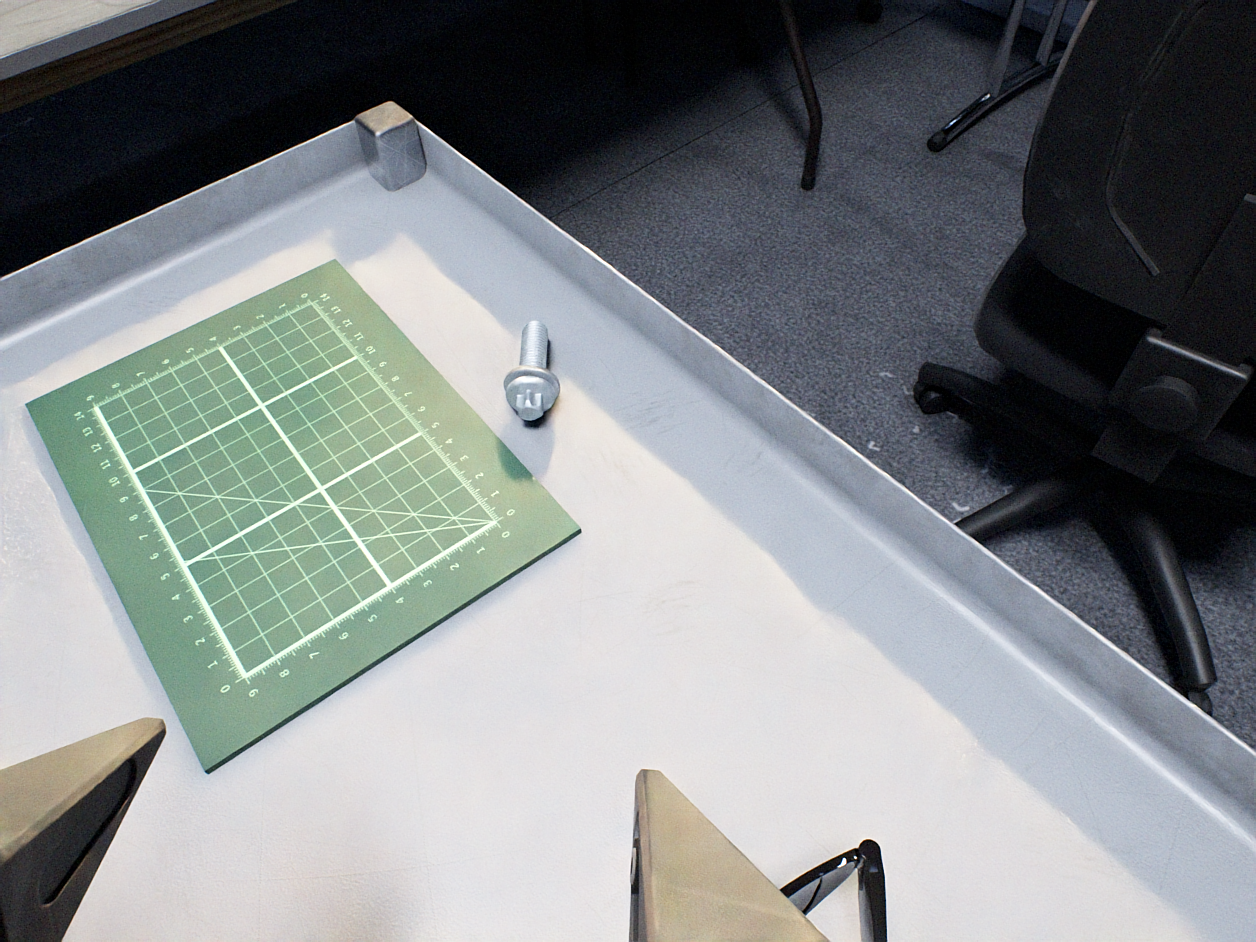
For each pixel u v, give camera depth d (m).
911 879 0.235
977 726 0.259
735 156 1.962
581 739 0.261
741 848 0.241
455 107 2.127
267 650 0.280
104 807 0.139
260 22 2.418
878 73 2.138
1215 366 0.781
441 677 0.275
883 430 1.485
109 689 0.277
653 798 0.147
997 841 0.240
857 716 0.262
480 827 0.248
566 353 0.356
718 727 0.262
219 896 0.240
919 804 0.246
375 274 0.389
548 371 0.325
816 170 1.919
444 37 2.328
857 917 0.230
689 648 0.277
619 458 0.323
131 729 0.151
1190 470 1.239
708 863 0.130
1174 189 0.729
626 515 0.308
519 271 0.387
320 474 0.321
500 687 0.272
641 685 0.271
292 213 0.418
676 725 0.263
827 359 1.587
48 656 0.285
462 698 0.270
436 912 0.235
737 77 2.154
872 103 2.063
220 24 0.923
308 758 0.261
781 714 0.263
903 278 1.705
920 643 0.275
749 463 0.319
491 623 0.285
